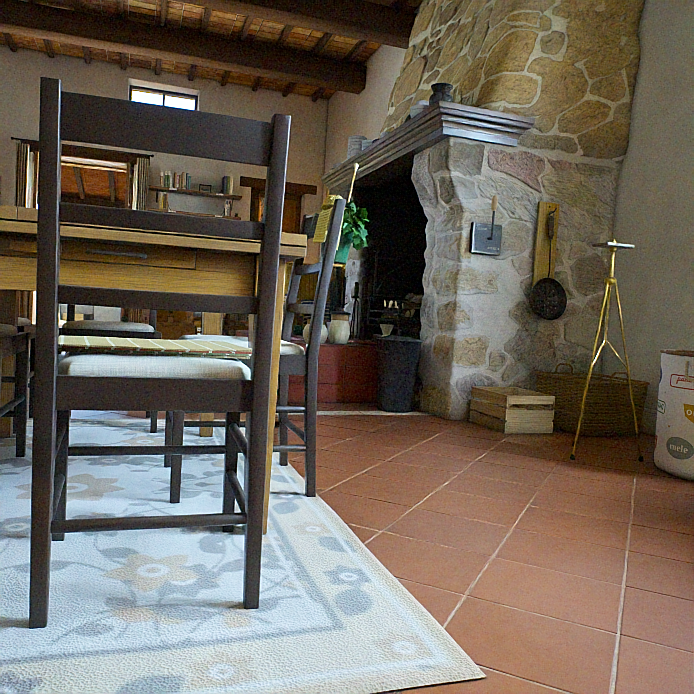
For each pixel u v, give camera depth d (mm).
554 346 3724
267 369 1160
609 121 3648
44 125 967
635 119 3651
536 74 3450
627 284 3670
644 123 3584
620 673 1037
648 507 2024
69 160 8947
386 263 5093
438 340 3671
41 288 1016
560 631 1171
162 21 7211
